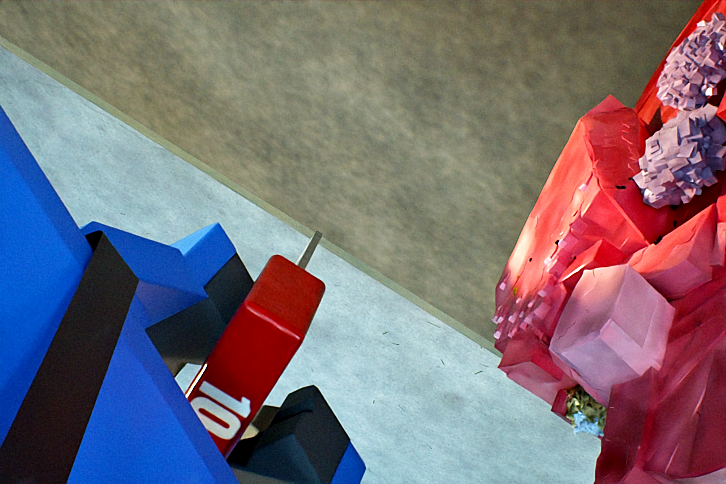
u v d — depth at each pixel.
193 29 0.233
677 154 0.141
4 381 0.103
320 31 0.216
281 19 0.219
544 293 0.150
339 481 0.168
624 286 0.133
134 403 0.117
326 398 2.118
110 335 0.113
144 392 0.119
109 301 0.117
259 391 0.148
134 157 1.841
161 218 1.936
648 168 0.143
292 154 0.247
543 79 0.199
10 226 0.112
